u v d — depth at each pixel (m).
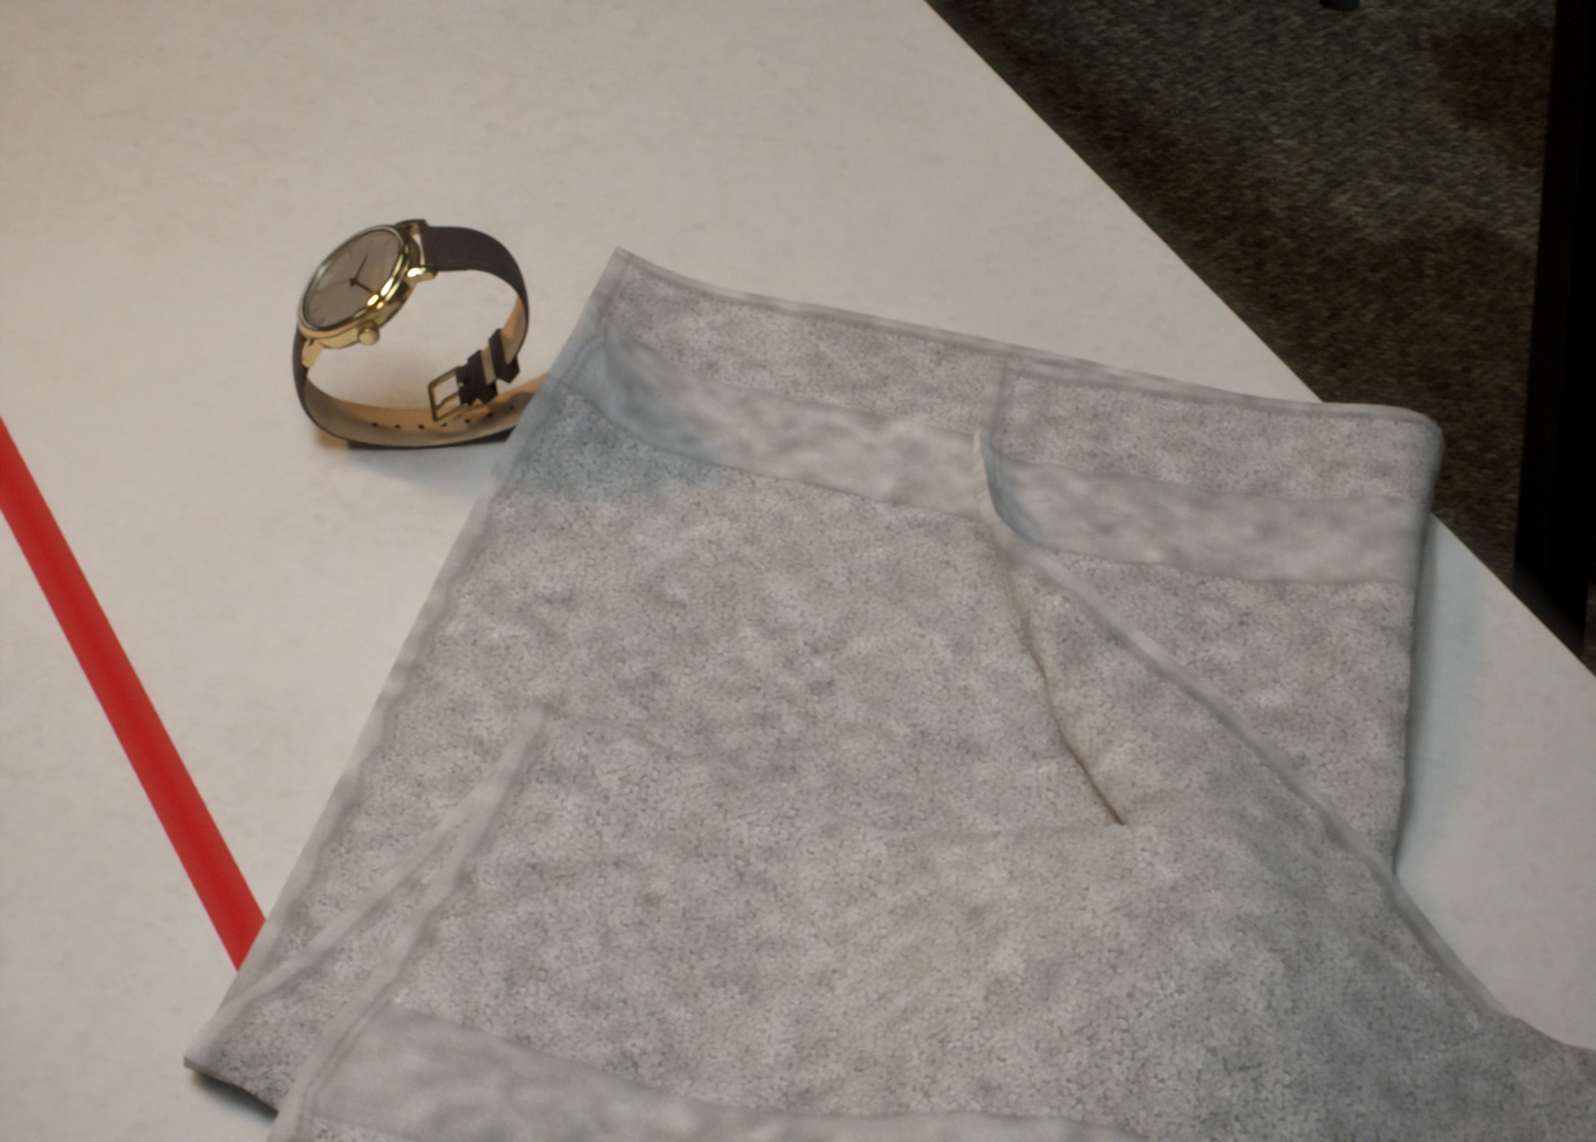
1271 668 1.048
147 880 0.965
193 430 1.117
